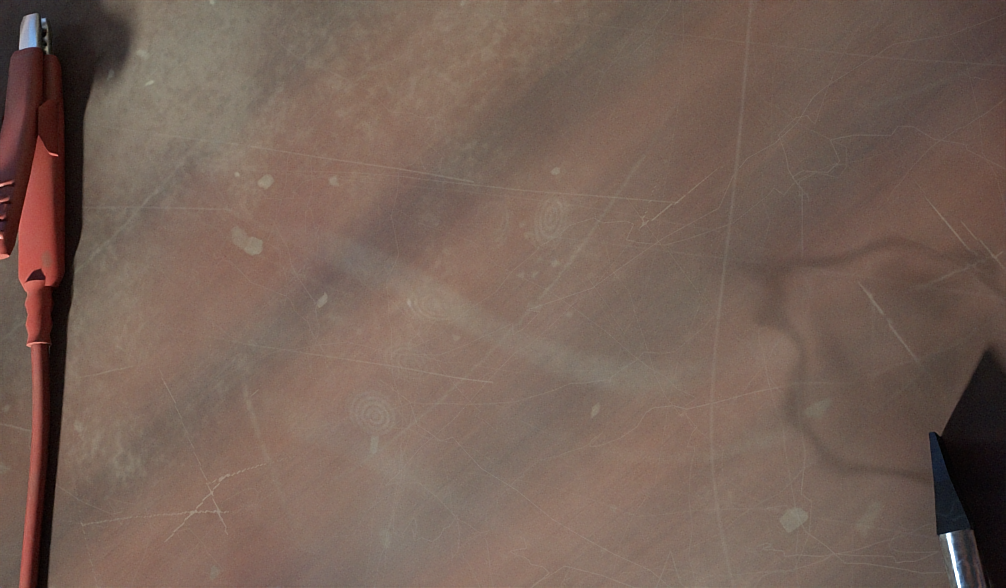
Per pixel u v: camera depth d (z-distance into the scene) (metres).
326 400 0.342
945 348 0.292
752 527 0.300
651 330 0.316
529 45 0.340
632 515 0.310
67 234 0.379
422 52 0.350
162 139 0.374
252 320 0.354
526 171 0.334
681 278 0.315
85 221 0.378
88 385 0.368
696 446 0.307
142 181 0.374
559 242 0.328
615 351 0.318
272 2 0.369
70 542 0.361
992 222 0.293
